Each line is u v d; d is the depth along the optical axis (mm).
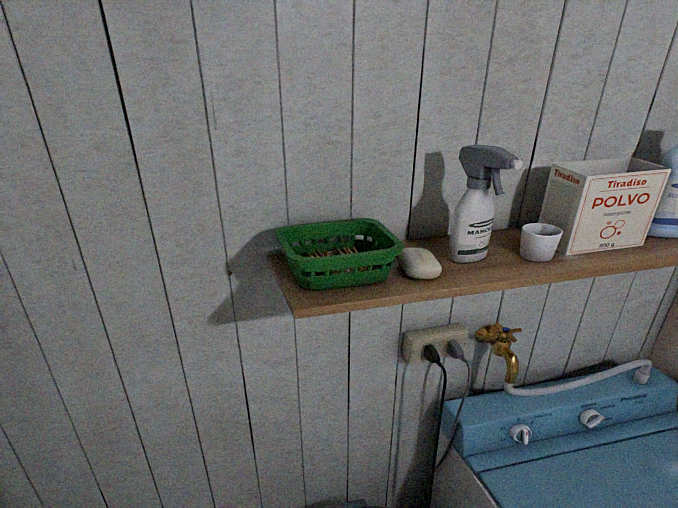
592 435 1204
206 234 866
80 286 858
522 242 885
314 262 745
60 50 673
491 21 796
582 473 1105
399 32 769
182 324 950
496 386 1285
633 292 1225
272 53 740
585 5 820
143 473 1134
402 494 1438
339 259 753
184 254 875
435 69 813
